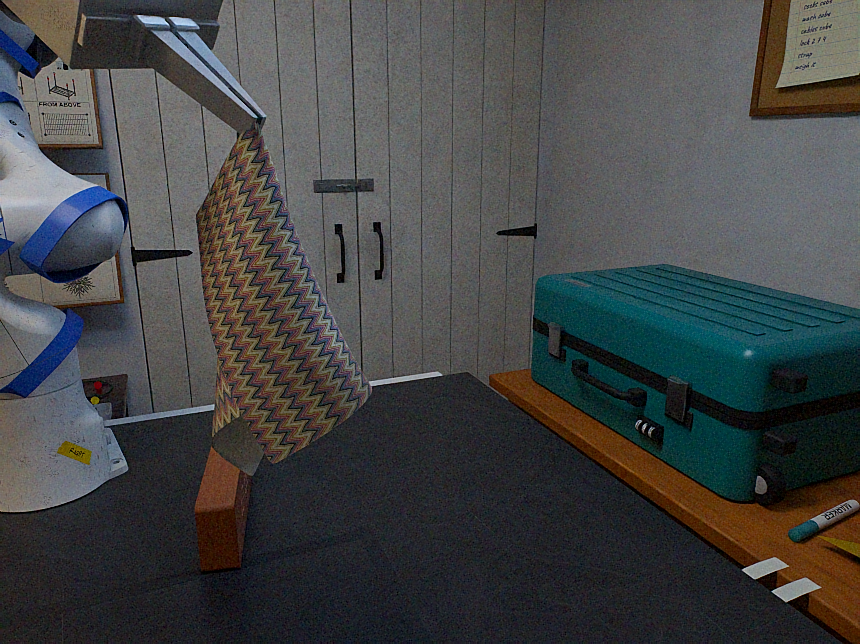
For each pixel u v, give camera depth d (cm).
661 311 101.0
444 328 202.7
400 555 70.0
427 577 66.5
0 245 71.7
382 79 175.8
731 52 137.7
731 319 96.5
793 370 82.7
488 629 59.5
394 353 198.1
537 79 193.7
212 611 61.9
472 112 188.3
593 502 80.2
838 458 93.5
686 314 99.3
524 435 98.3
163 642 58.1
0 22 82.9
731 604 62.7
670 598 63.5
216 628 59.7
